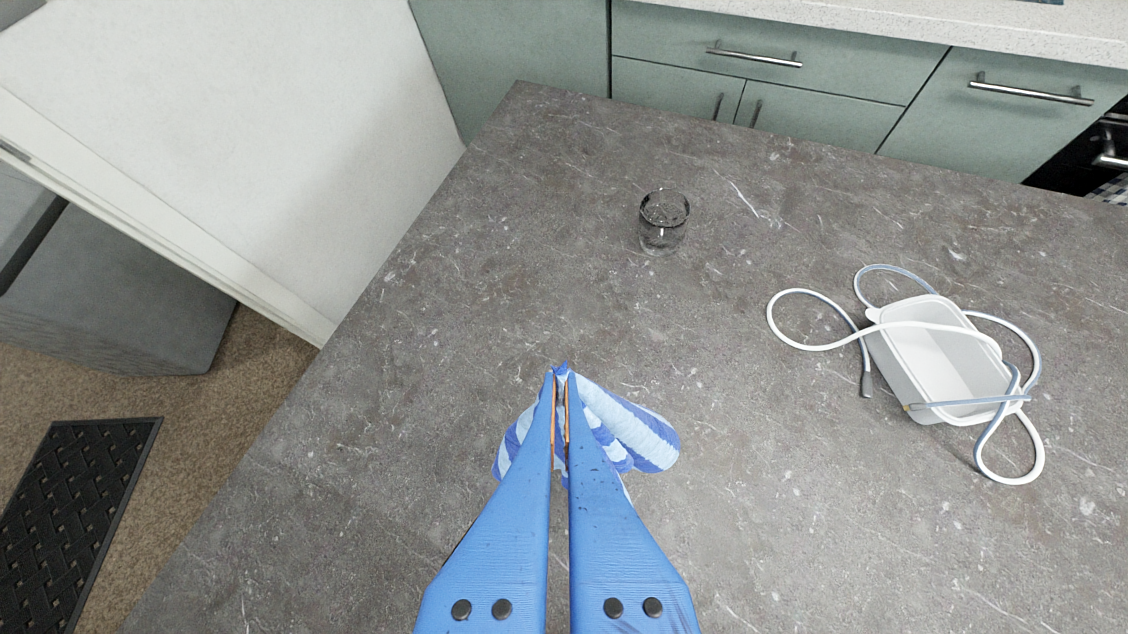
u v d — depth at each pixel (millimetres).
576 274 783
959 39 743
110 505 1363
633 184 870
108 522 1340
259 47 885
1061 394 620
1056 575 526
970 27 724
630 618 94
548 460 141
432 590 99
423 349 739
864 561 548
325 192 1140
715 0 840
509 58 1197
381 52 1163
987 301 693
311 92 1017
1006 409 546
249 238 991
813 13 794
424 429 675
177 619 583
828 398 645
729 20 894
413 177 1436
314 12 965
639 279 767
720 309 727
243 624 574
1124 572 522
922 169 826
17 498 1402
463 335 745
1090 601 512
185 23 764
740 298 733
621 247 802
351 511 628
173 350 1428
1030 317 676
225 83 849
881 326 613
